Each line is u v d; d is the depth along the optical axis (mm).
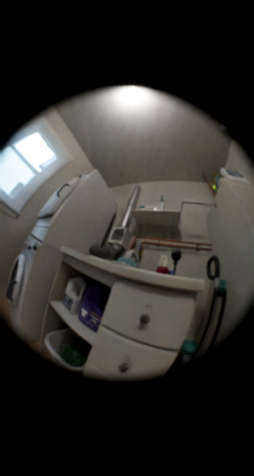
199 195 954
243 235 237
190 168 949
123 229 1007
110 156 1185
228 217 377
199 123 364
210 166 755
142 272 264
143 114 511
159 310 202
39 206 794
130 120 615
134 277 264
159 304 212
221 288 217
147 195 1289
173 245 757
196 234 761
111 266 310
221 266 408
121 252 981
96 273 359
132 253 583
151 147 902
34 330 256
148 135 756
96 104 422
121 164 1290
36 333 257
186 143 667
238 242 274
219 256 459
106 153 1143
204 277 555
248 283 145
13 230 548
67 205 573
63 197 592
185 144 685
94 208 833
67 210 580
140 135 784
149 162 1128
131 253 565
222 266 396
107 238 1147
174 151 837
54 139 647
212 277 310
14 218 546
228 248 364
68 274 515
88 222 787
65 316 310
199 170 901
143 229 1020
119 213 1297
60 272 461
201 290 171
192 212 888
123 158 1178
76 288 452
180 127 518
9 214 483
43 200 826
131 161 1197
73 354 236
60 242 556
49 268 476
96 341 189
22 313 237
